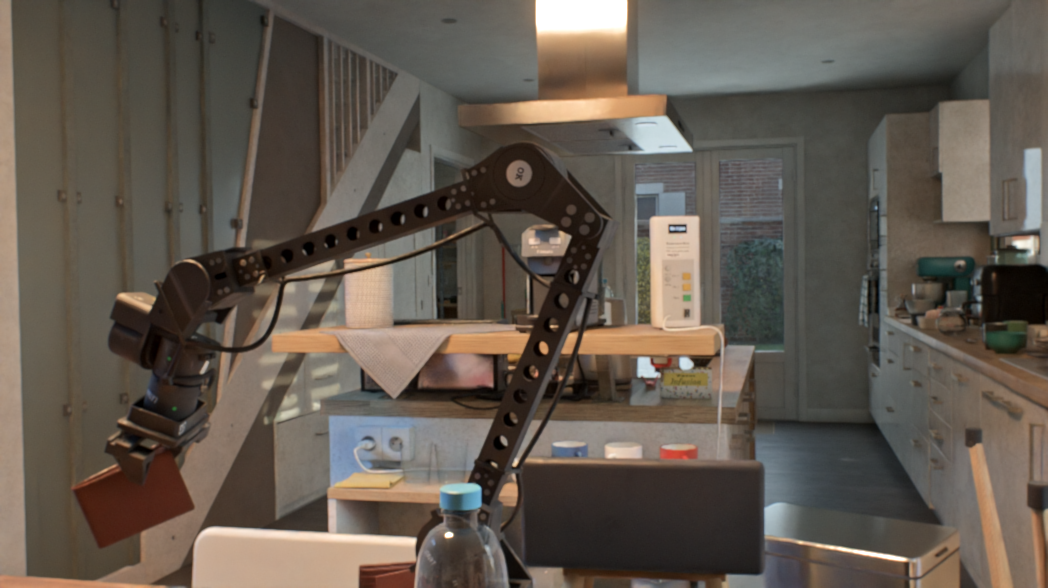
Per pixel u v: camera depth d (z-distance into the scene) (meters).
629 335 2.098
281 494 5.090
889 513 4.986
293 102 5.326
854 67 6.943
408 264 6.860
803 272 7.945
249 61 4.852
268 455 4.974
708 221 8.112
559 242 2.200
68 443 3.597
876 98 7.790
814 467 6.150
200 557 1.650
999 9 5.413
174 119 4.217
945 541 2.092
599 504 1.678
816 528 2.195
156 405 1.156
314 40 5.574
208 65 4.473
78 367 3.627
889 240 6.361
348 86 5.968
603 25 3.143
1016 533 2.920
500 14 5.359
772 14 5.446
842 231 7.877
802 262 7.945
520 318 2.191
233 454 4.649
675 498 1.654
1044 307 4.571
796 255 7.966
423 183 7.167
